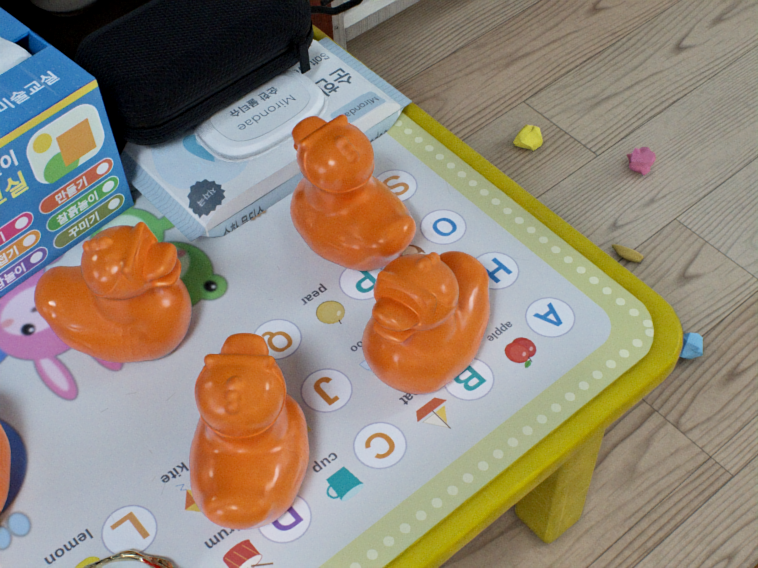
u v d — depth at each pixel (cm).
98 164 73.9
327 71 82.4
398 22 132.4
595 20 131.6
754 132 119.6
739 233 111.1
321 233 72.8
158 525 63.7
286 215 77.9
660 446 96.7
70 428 67.8
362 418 67.7
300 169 70.9
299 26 78.4
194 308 73.1
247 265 75.2
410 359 65.7
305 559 62.2
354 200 72.2
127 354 68.7
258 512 59.7
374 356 66.9
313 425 67.5
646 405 99.2
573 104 123.0
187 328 70.4
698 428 97.7
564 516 88.5
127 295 65.5
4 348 71.6
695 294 106.6
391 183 79.4
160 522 63.8
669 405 99.2
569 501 86.7
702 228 111.6
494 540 91.8
